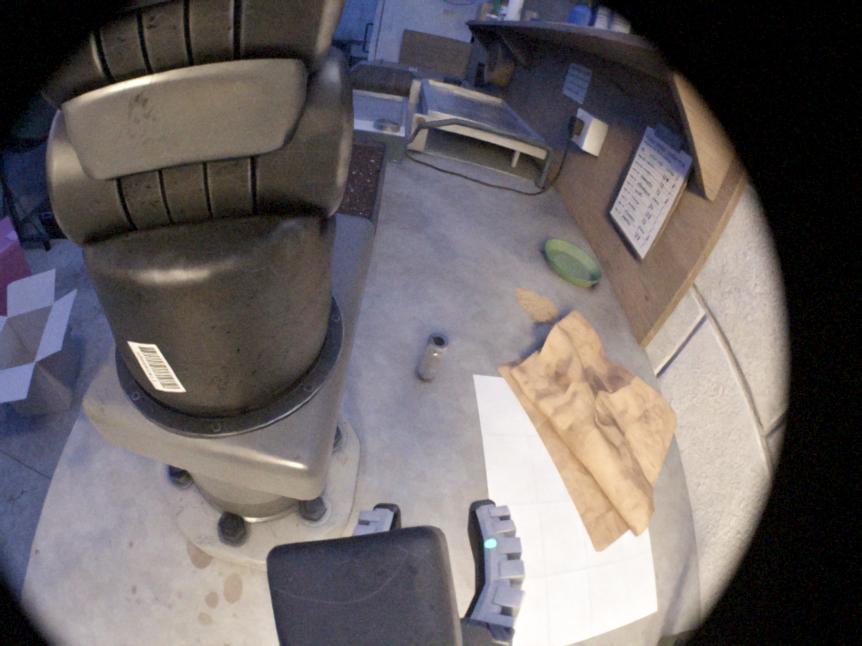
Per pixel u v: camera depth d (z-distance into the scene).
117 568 0.236
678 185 0.372
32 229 1.897
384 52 2.047
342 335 0.175
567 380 0.376
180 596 0.237
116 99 0.054
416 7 1.731
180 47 0.050
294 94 0.071
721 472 0.294
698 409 0.364
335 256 0.214
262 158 0.087
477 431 0.373
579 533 0.309
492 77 1.186
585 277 0.586
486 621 0.112
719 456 0.305
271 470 0.140
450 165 0.803
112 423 0.138
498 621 0.111
